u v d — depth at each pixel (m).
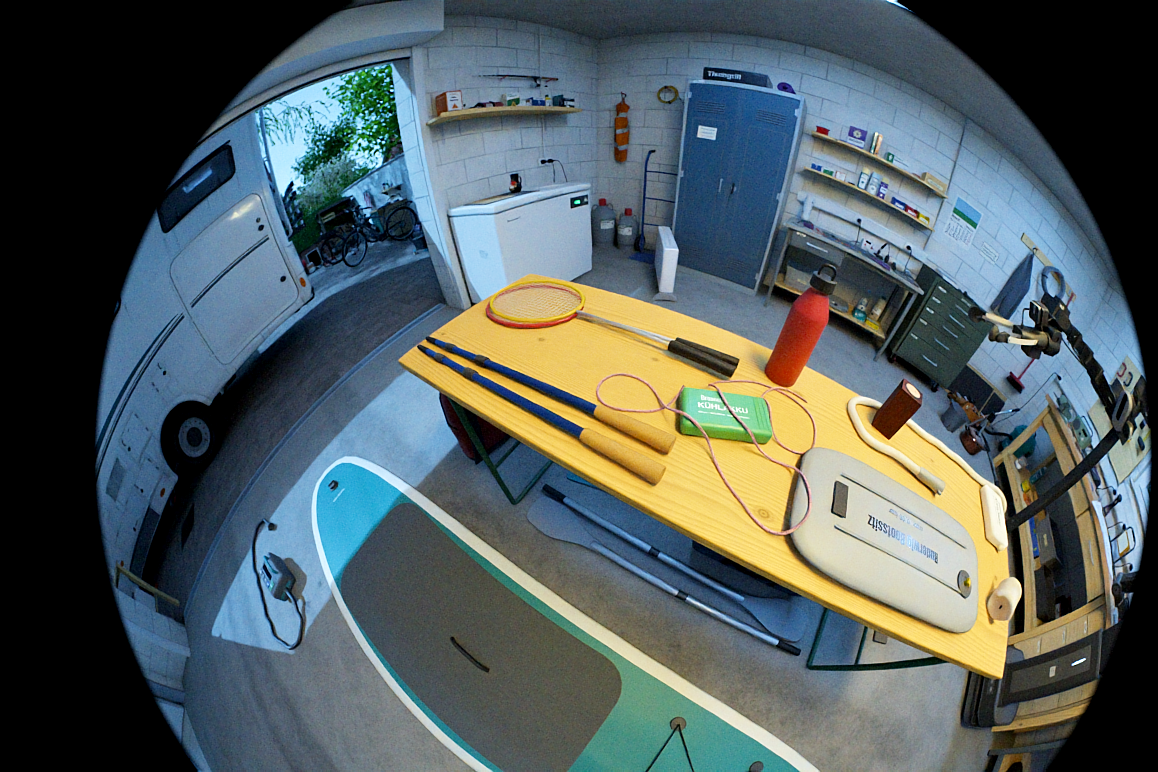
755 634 0.922
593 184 2.529
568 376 0.555
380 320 2.180
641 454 0.431
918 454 0.480
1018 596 0.210
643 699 0.804
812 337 0.454
